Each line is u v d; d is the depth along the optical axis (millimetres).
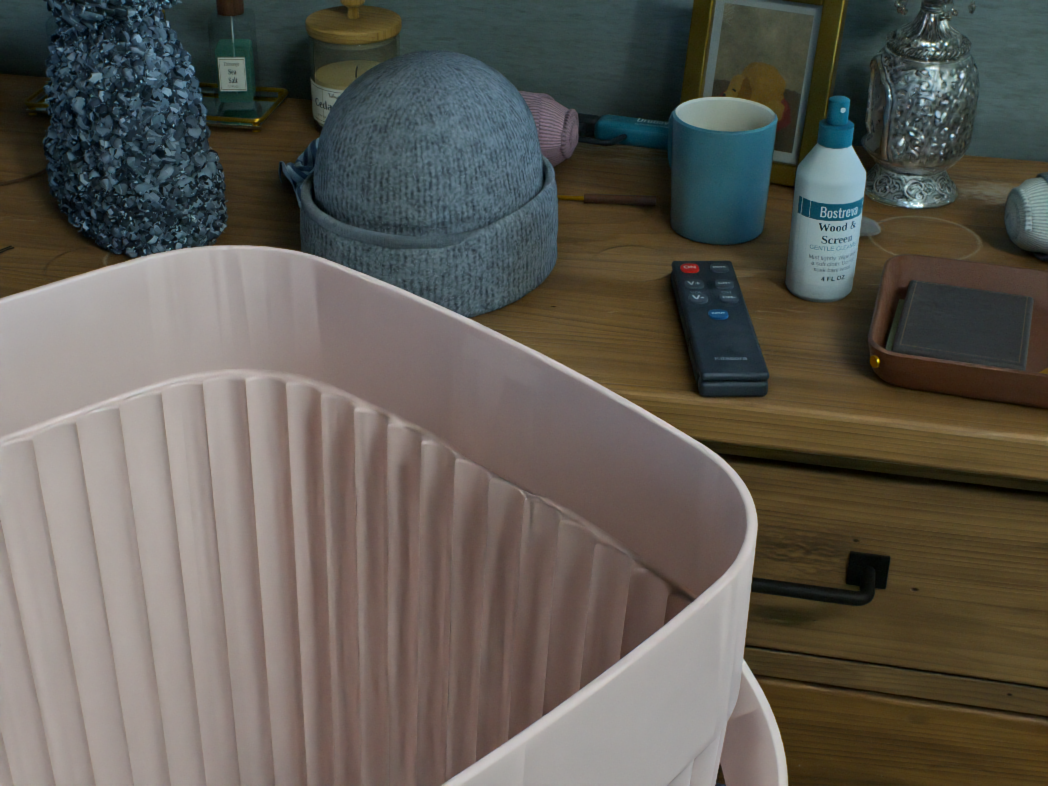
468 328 391
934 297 1149
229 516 463
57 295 408
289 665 486
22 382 411
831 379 1086
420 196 1113
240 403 447
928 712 1182
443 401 409
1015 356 1073
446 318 396
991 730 1178
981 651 1146
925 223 1313
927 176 1339
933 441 1041
